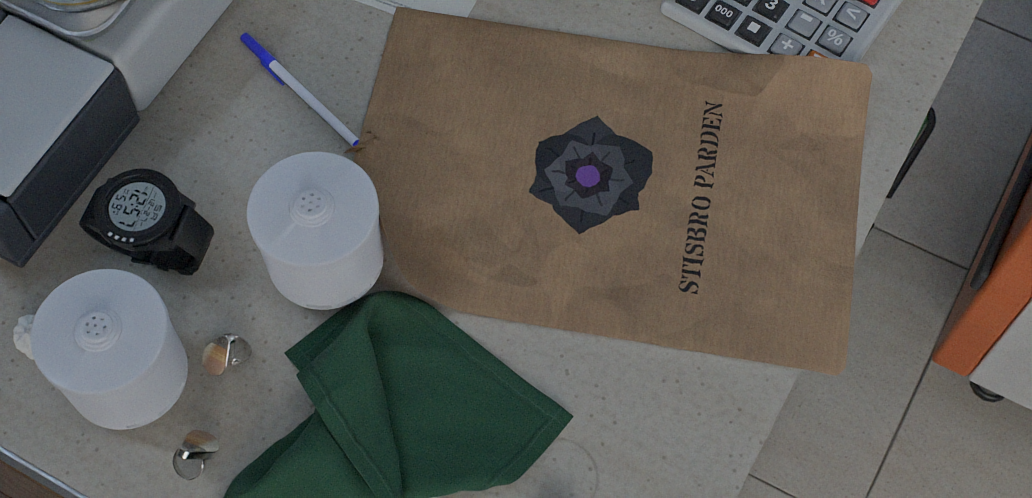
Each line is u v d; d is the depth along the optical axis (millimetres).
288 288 802
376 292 829
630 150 886
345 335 800
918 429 1747
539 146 887
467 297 837
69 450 795
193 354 823
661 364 820
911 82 912
